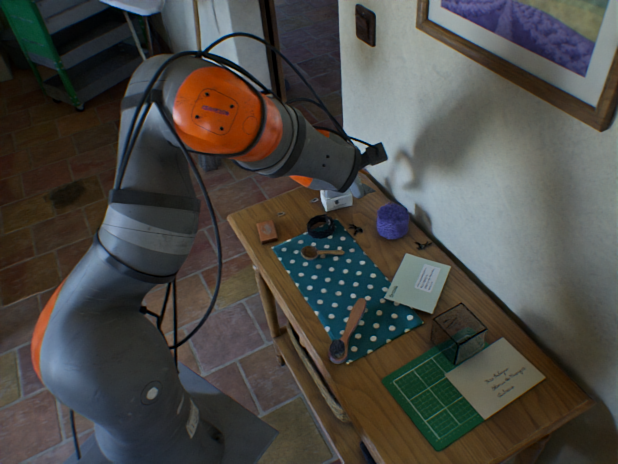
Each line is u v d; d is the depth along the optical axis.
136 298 0.850
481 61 0.942
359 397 1.052
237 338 2.090
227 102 0.708
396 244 1.346
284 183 2.773
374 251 1.335
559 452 1.228
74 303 0.778
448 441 0.973
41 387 2.002
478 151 1.072
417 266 1.282
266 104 0.765
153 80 0.726
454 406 1.020
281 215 1.458
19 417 1.920
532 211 0.995
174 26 3.391
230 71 0.751
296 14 4.371
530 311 1.120
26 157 3.146
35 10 2.969
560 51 0.798
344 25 1.375
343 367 1.103
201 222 2.604
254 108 0.734
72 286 0.783
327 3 4.482
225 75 0.727
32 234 2.643
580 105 0.793
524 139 0.942
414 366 1.089
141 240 0.742
